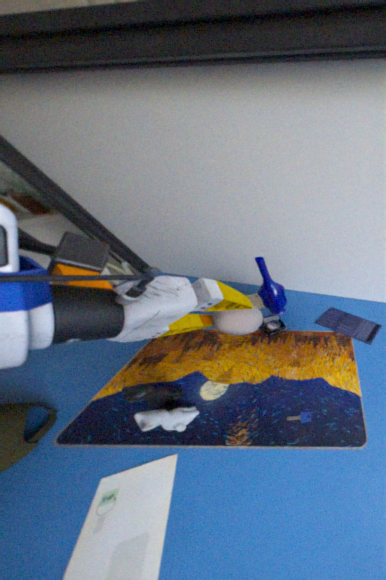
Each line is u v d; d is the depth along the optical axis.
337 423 0.332
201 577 0.208
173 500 0.254
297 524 0.240
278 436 0.314
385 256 0.459
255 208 0.415
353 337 0.496
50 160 0.413
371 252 0.457
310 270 0.562
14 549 0.220
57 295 0.105
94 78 0.278
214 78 0.254
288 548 0.225
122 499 0.253
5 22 0.227
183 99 0.279
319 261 0.520
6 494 0.254
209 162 0.350
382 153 0.288
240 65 0.239
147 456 0.291
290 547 0.226
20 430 0.282
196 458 0.290
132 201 0.467
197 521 0.240
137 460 0.287
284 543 0.228
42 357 0.426
